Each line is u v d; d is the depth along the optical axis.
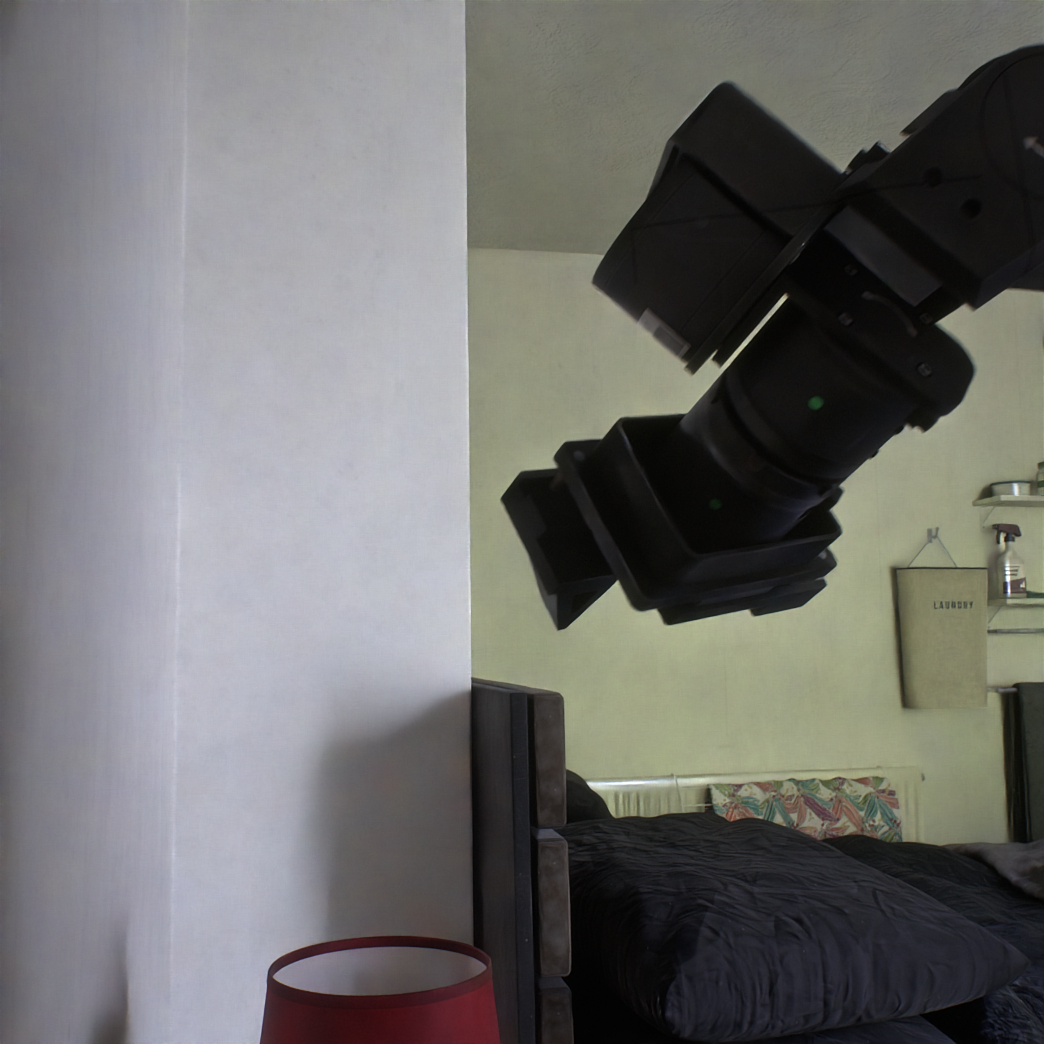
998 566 3.894
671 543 0.401
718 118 0.371
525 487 0.435
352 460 1.508
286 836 1.443
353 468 1.507
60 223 0.675
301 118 1.541
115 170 0.894
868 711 3.837
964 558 3.965
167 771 1.350
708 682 3.738
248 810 1.438
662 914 1.343
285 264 1.517
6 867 0.553
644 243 0.370
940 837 3.842
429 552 1.515
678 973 1.230
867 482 3.922
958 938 1.328
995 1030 1.431
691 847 1.634
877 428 0.372
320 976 0.910
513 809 1.307
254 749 1.446
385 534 1.506
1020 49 0.361
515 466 3.685
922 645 3.782
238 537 1.469
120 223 0.924
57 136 0.664
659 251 0.369
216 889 1.421
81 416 0.751
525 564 3.658
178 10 1.416
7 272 0.546
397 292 1.543
